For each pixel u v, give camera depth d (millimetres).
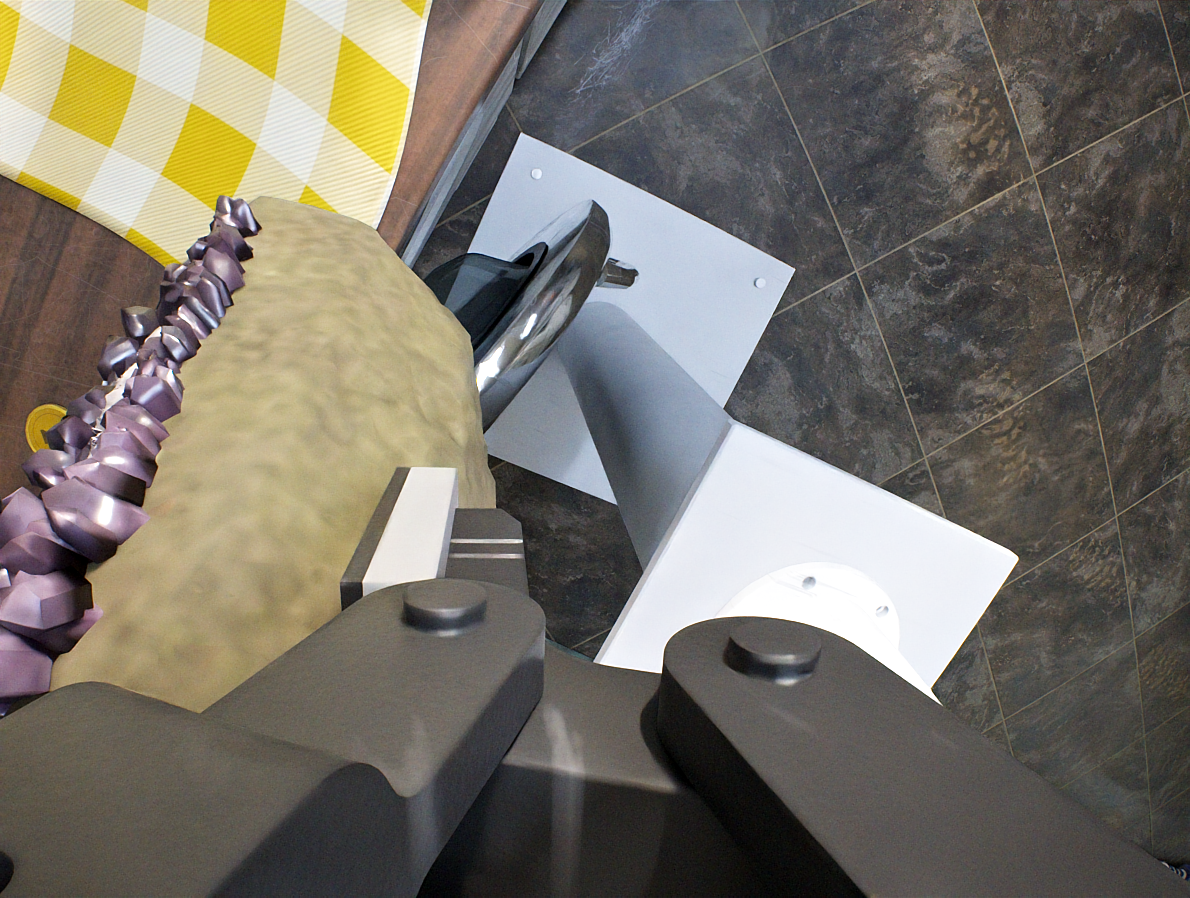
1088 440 1459
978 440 1431
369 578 52
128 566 72
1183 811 1993
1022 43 1164
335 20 228
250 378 97
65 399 264
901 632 440
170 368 96
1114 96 1207
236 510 80
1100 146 1240
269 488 84
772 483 396
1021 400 1410
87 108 229
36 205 239
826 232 1261
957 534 419
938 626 442
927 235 1277
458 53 238
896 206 1254
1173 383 1433
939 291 1316
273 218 137
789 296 1296
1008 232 1286
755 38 1138
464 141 810
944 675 1638
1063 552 1554
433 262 1223
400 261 146
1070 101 1206
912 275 1301
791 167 1217
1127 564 1590
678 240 1234
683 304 1273
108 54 223
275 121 238
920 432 1412
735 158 1205
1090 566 1578
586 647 1509
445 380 124
